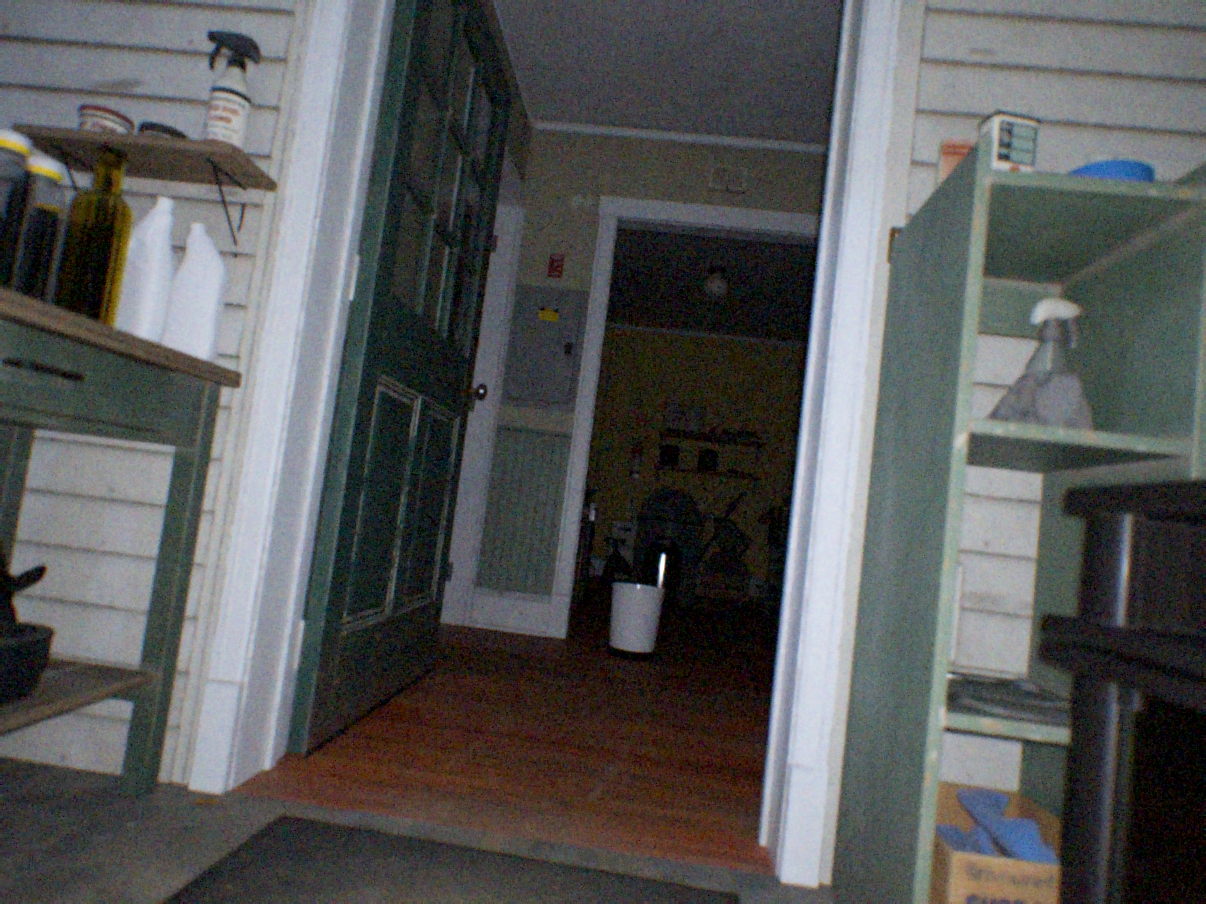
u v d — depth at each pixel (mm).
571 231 3838
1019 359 1428
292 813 1399
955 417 1024
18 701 1148
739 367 7689
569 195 3855
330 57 1558
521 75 3474
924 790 985
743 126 3718
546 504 3729
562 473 3736
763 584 7472
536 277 3830
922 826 981
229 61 1479
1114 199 1058
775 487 7565
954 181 1135
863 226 1458
